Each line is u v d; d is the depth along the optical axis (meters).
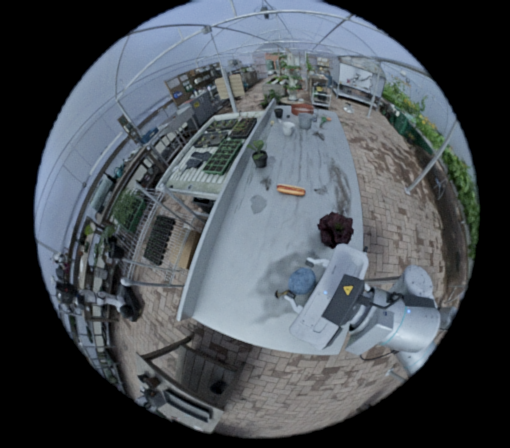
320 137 0.848
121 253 0.505
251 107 3.159
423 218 1.075
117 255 0.473
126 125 1.156
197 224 1.683
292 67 1.477
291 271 0.514
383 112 2.552
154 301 1.276
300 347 0.357
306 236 0.566
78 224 0.868
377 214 1.330
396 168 1.568
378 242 1.185
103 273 1.178
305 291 0.236
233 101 1.261
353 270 0.192
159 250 0.882
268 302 0.472
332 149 0.778
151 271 1.478
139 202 0.617
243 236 0.613
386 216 1.286
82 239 0.929
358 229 0.531
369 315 0.115
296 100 2.248
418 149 1.716
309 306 0.193
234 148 1.051
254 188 0.720
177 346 0.779
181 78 1.980
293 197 0.660
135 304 1.153
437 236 0.838
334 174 0.684
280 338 0.392
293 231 0.586
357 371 0.495
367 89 2.408
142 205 0.612
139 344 0.909
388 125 2.272
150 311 1.204
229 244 0.606
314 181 0.683
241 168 0.753
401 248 1.056
